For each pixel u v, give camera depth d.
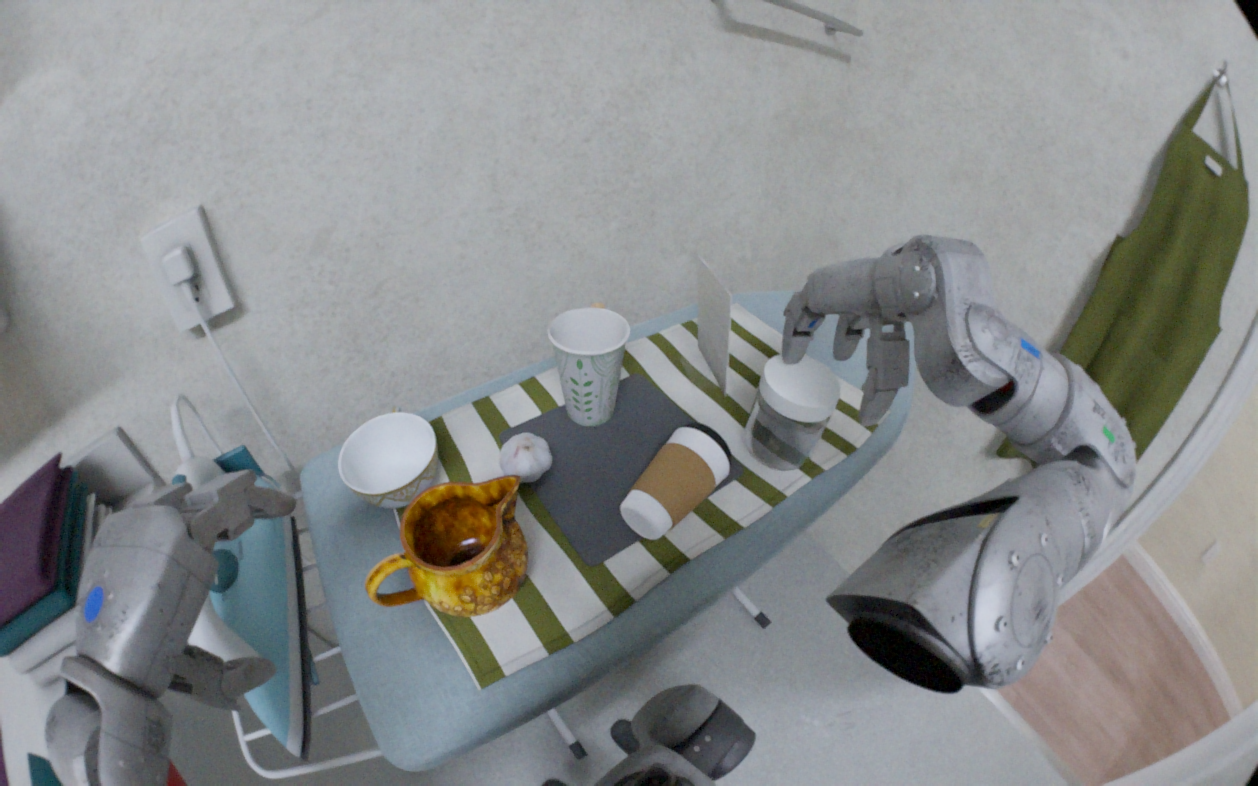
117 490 0.340
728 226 0.774
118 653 0.078
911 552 0.144
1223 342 0.222
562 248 0.610
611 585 0.368
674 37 0.483
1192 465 0.312
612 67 0.474
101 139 0.175
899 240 0.786
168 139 0.235
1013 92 0.436
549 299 0.651
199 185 0.286
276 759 0.347
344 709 0.652
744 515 0.420
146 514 0.122
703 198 0.699
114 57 0.133
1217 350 0.239
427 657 0.312
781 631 1.139
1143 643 0.768
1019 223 0.548
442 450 0.472
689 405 0.531
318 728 0.510
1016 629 0.102
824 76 0.663
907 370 0.290
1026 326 0.608
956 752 0.777
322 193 0.381
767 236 0.856
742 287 0.908
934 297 0.212
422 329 0.557
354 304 0.479
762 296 0.728
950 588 0.115
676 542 0.400
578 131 0.511
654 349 0.608
